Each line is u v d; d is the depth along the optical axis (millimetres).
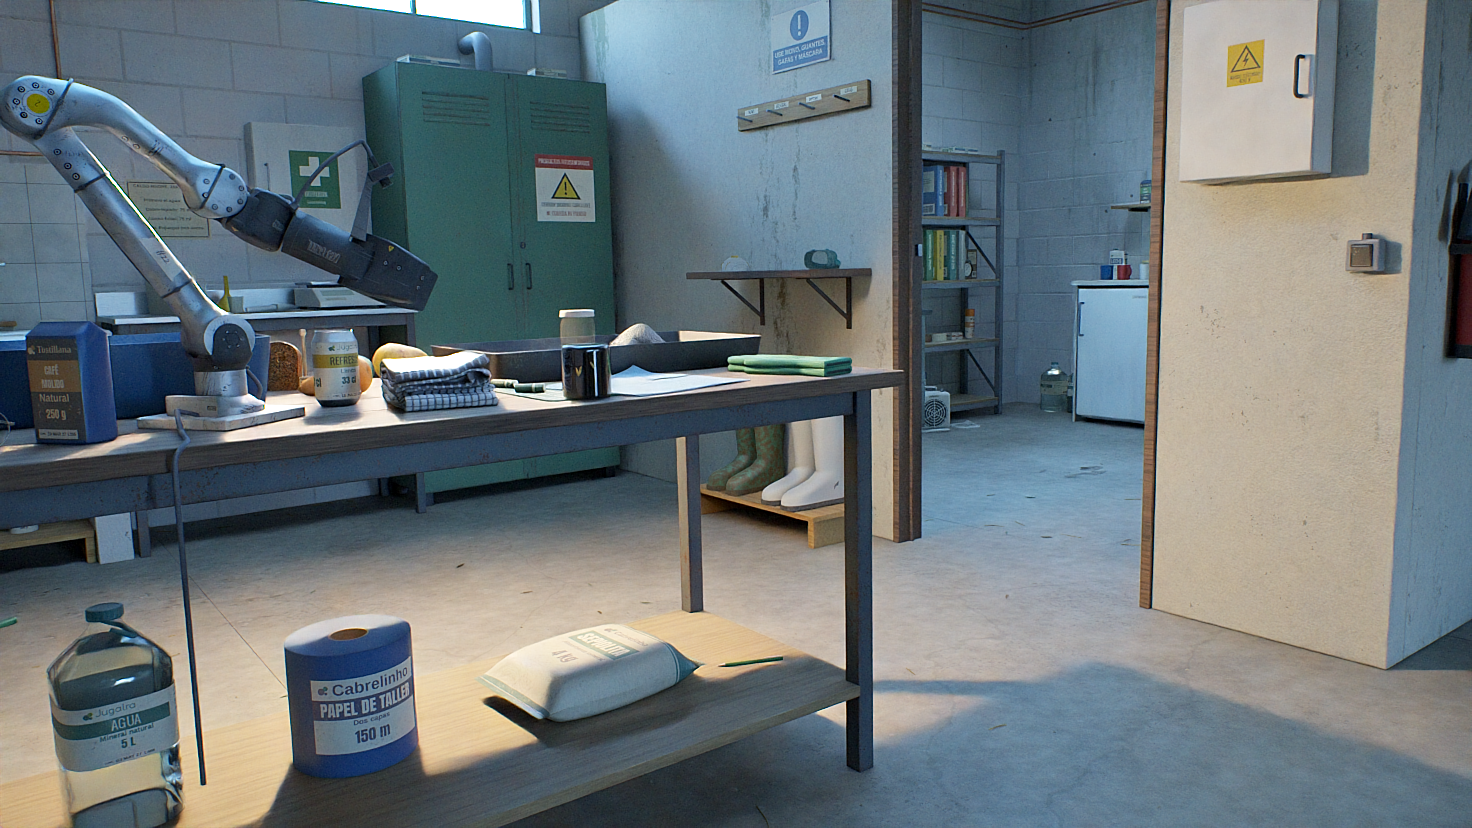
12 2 3857
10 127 1259
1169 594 2945
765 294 4267
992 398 6968
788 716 1922
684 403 1670
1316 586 2619
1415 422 2478
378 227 4652
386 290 1472
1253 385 2697
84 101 1277
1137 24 6656
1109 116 6874
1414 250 2385
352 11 4593
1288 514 2657
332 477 1390
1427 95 2352
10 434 1372
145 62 4132
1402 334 2409
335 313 4128
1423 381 2486
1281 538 2677
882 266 3721
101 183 1306
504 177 4615
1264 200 2630
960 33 6973
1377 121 2408
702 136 4509
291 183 4379
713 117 4434
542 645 2053
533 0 5156
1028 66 7341
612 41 5018
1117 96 6815
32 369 1265
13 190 3897
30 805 1632
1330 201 2506
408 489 4943
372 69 4667
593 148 4870
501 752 1778
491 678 2002
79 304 4056
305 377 1827
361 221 1480
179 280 1376
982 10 7087
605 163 4916
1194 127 2646
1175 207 2820
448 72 4419
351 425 1385
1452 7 2393
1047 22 7148
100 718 1488
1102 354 6393
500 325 4666
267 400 1705
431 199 4423
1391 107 2383
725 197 4420
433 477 4539
